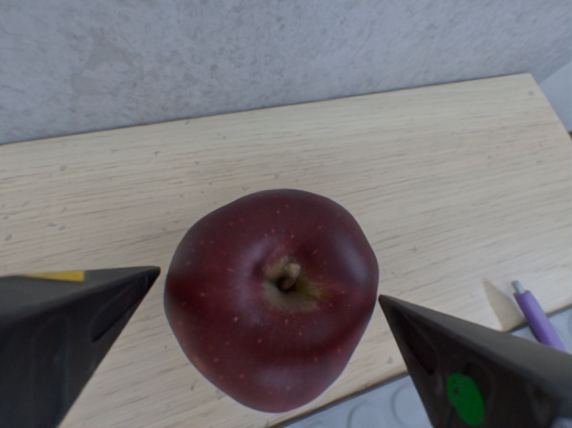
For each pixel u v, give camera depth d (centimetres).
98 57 12.7
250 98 18.3
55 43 11.6
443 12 15.8
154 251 15.2
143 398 13.1
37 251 14.4
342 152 19.1
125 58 13.1
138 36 12.3
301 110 19.7
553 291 18.3
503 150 21.5
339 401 14.2
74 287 5.3
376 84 20.7
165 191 16.4
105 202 15.7
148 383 13.3
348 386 14.6
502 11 17.0
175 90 15.8
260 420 13.5
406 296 16.6
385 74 19.8
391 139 20.1
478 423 5.1
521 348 5.4
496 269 18.1
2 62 11.7
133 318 14.1
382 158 19.5
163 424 12.9
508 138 21.9
